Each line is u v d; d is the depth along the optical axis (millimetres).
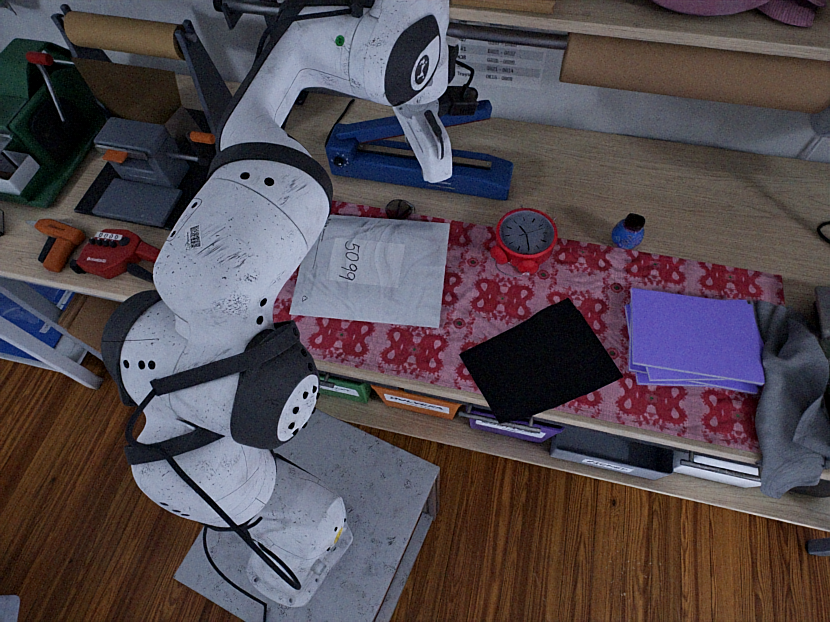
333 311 1062
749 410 949
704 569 1602
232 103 524
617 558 1624
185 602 1608
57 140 1242
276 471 655
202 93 1129
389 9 551
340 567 1002
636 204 1185
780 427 924
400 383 1001
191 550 1026
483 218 1181
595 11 756
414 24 559
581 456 1507
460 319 1059
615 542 1646
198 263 413
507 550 1646
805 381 935
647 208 1179
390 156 1193
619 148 1269
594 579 1599
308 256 1111
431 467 1087
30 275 1149
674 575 1597
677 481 1557
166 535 1702
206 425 468
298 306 1070
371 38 548
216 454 499
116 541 1699
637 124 1279
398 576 1499
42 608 1613
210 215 426
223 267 418
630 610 1557
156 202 1199
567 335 1028
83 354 1848
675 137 1285
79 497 1770
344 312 1060
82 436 1872
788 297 1058
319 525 687
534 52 1176
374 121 1133
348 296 1055
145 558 1672
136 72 1090
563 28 759
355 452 1107
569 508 1699
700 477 1550
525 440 1632
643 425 942
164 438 489
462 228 1168
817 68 835
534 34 940
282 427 460
